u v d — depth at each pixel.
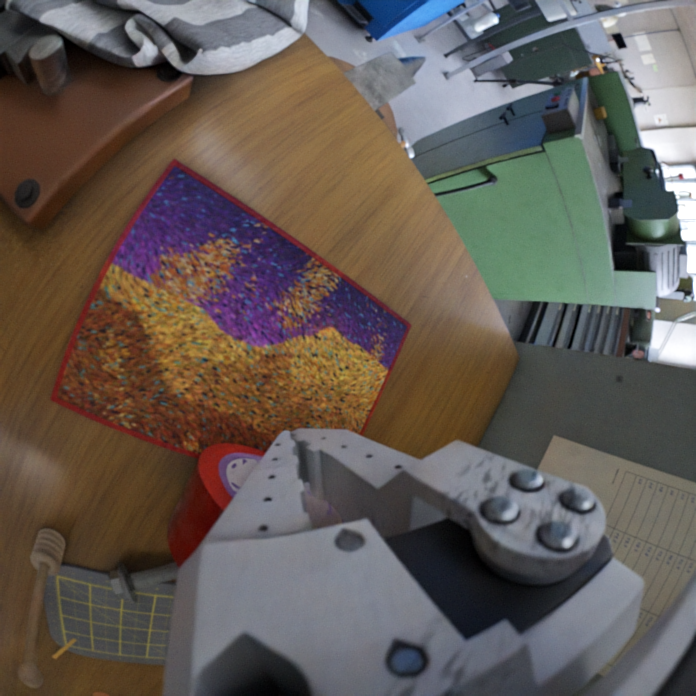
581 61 1.198
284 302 0.184
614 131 0.644
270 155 0.166
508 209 0.688
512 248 0.790
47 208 0.090
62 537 0.113
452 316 0.281
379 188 0.215
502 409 0.362
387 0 0.827
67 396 0.118
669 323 1.515
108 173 0.116
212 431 0.168
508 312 2.081
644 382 0.241
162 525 0.154
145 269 0.136
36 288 0.104
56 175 0.085
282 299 0.183
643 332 1.455
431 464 0.053
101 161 0.106
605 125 0.653
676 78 1.458
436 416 0.287
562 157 0.472
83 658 0.102
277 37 0.138
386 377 0.240
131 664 0.129
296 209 0.182
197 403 0.162
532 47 1.358
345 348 0.214
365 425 0.234
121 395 0.136
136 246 0.132
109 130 0.095
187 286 0.151
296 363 0.194
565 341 1.849
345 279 0.207
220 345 0.166
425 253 0.250
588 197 0.502
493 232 0.789
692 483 0.146
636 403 0.238
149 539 0.149
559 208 0.581
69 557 0.115
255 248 0.169
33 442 0.107
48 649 0.083
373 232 0.217
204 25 0.099
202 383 0.162
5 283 0.091
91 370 0.125
